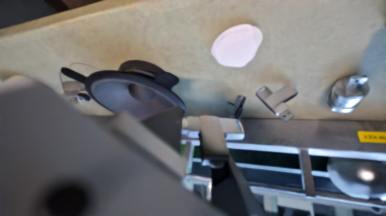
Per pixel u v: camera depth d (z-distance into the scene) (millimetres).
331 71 184
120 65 228
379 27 135
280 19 142
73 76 192
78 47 216
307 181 250
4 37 223
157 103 252
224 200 89
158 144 54
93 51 218
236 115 241
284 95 206
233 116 245
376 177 277
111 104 249
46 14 752
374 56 159
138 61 212
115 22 172
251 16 144
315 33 148
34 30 202
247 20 148
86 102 378
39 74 297
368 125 252
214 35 167
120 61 228
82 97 331
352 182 296
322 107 246
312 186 245
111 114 421
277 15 140
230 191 90
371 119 253
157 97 243
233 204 83
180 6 146
